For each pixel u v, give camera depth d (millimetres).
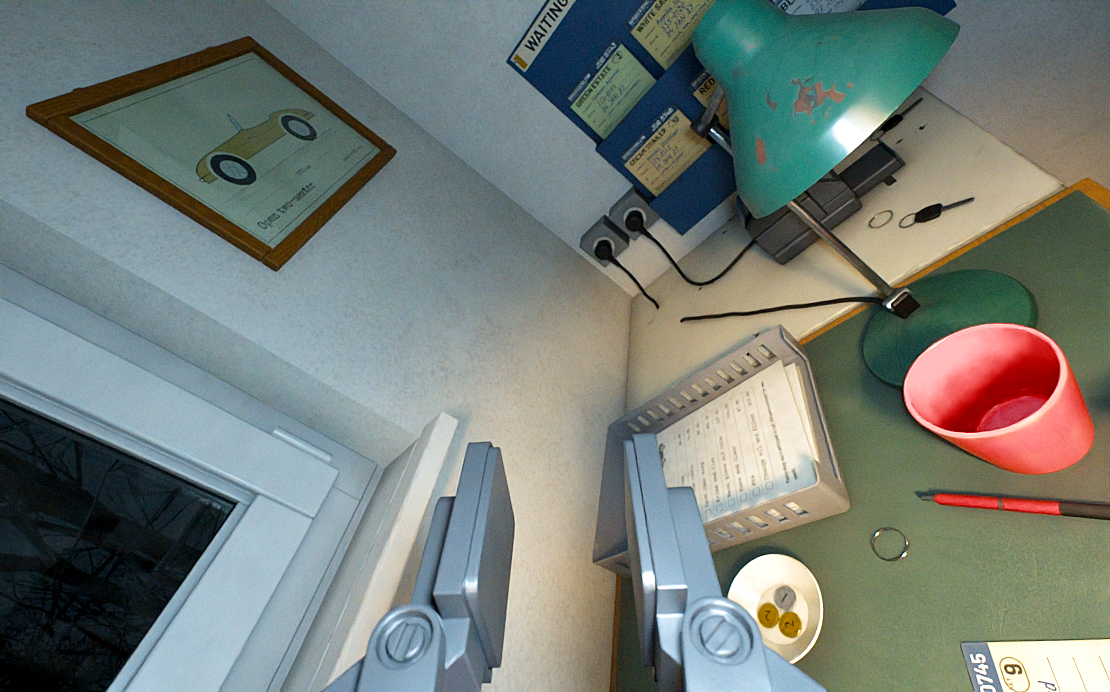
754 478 637
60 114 592
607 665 680
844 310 700
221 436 611
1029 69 882
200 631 507
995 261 563
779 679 78
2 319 541
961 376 465
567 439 870
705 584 92
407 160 1010
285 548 591
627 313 1252
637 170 1051
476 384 804
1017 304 500
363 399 662
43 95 609
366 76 1058
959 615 415
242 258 659
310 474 654
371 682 78
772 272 878
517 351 911
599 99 1004
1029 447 389
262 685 529
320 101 915
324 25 1006
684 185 1029
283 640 560
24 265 583
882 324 610
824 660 474
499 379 843
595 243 1179
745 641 79
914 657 423
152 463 574
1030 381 445
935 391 465
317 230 749
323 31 1014
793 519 558
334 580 612
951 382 467
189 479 586
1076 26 836
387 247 842
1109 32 834
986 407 475
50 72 631
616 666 663
